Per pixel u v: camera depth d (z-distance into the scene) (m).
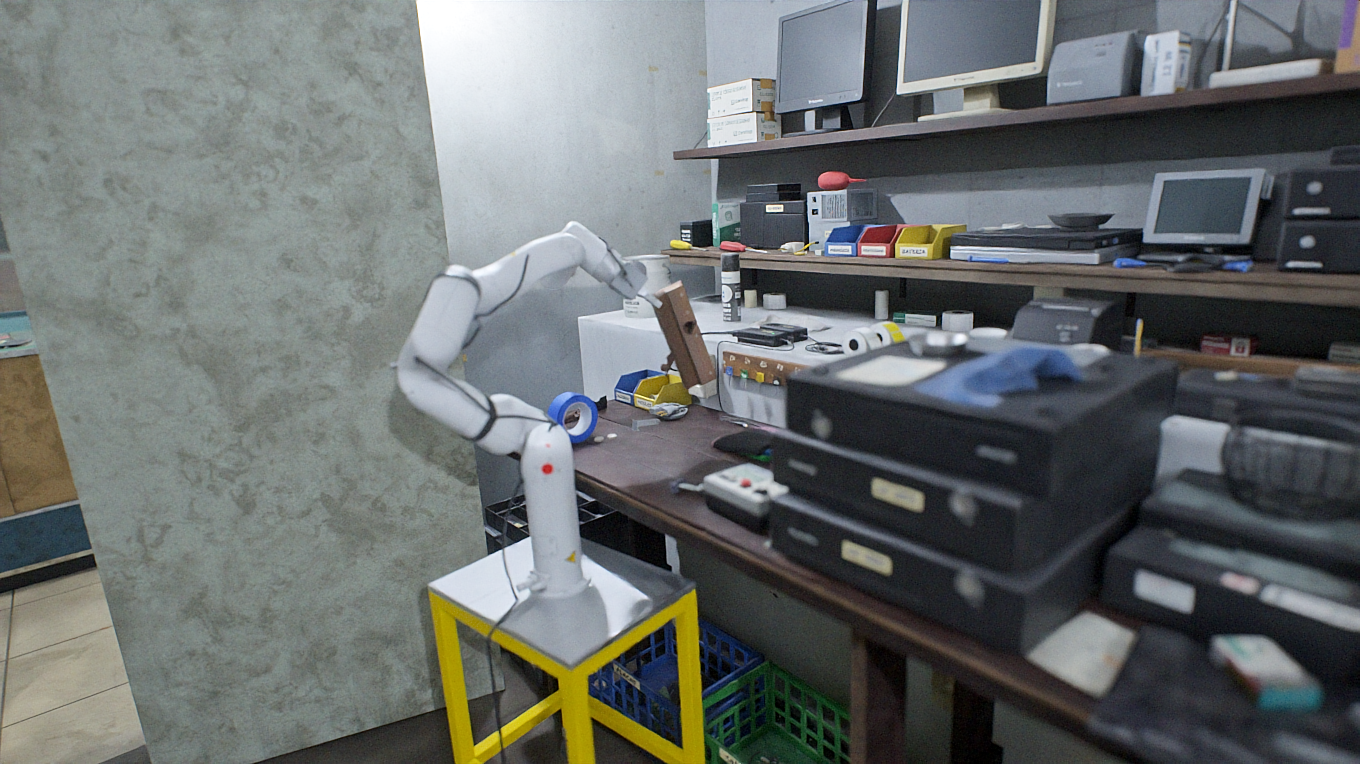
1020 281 1.635
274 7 1.599
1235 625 0.875
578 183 2.382
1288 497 0.935
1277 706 0.764
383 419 1.869
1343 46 1.233
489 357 2.280
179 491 1.723
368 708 2.013
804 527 1.117
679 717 1.721
